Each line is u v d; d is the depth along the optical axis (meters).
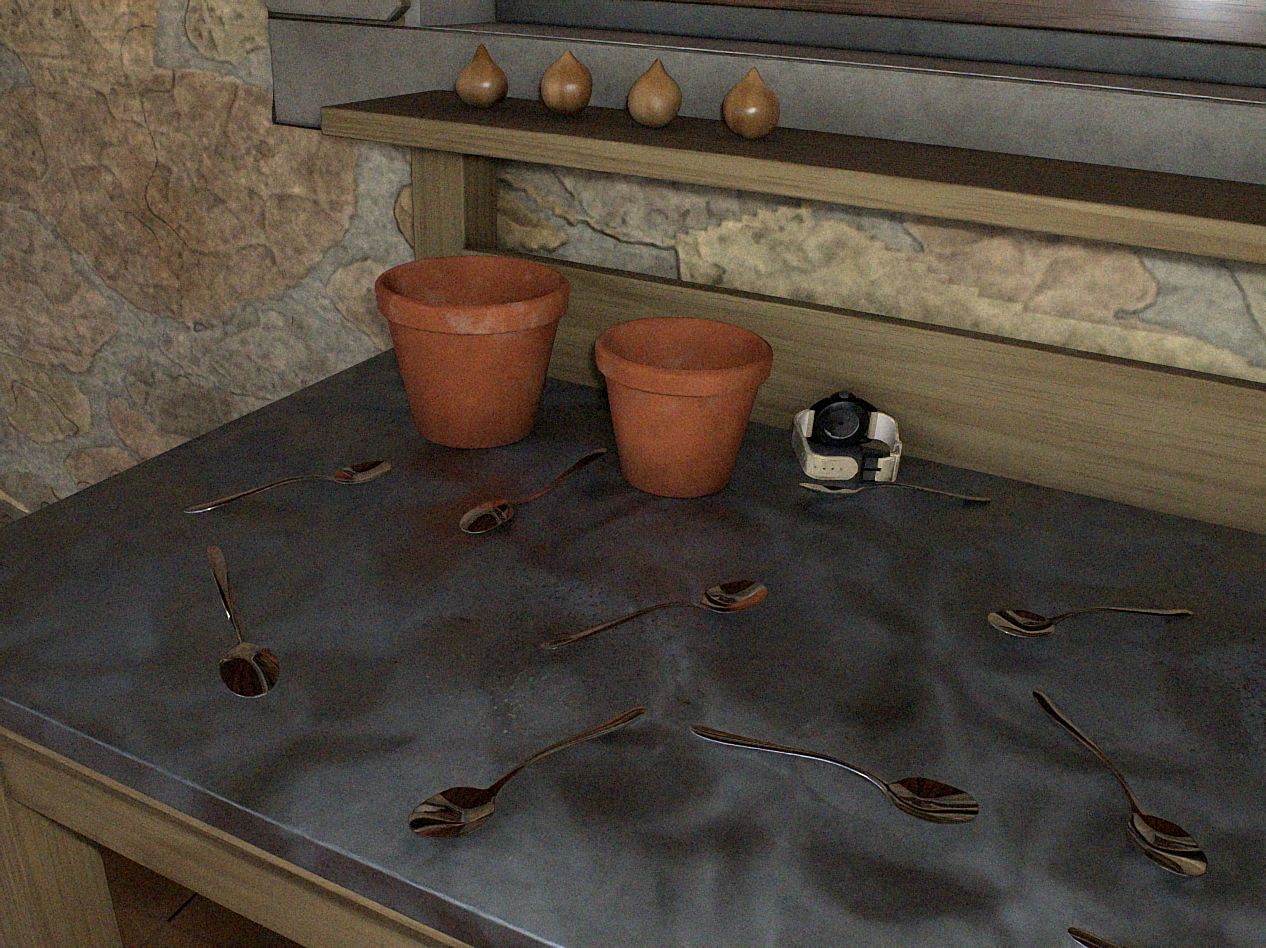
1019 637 0.616
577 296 0.914
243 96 1.089
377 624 0.600
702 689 0.560
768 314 0.845
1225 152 0.738
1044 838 0.473
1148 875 0.455
